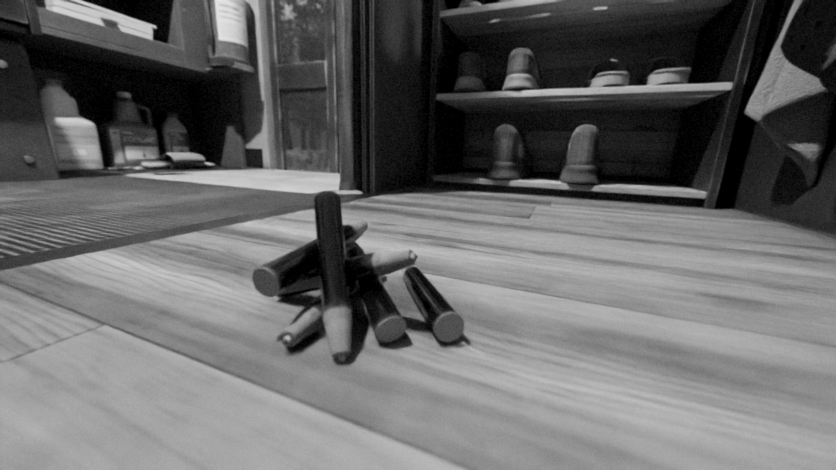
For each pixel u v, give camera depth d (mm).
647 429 118
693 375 149
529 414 123
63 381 132
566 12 802
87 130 1125
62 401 122
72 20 1009
